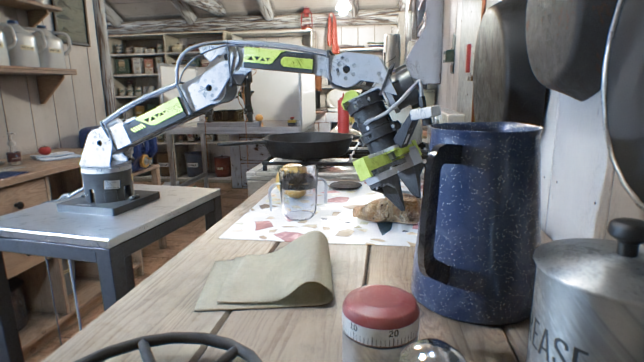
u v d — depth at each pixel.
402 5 4.260
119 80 5.279
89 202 0.838
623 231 0.262
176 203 0.881
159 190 0.999
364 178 0.645
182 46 4.996
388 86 0.670
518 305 0.401
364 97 0.680
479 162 0.383
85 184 0.832
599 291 0.241
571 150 0.577
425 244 0.365
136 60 5.094
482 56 0.829
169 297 0.470
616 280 0.246
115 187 0.837
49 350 1.871
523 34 0.664
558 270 0.268
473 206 0.390
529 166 0.386
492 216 0.386
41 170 1.820
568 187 0.585
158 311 0.440
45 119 2.455
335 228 0.690
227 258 0.577
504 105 0.691
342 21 4.807
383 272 0.525
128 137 0.799
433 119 1.351
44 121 2.448
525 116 0.682
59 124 2.563
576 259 0.274
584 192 0.537
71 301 2.131
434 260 0.381
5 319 0.797
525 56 0.658
